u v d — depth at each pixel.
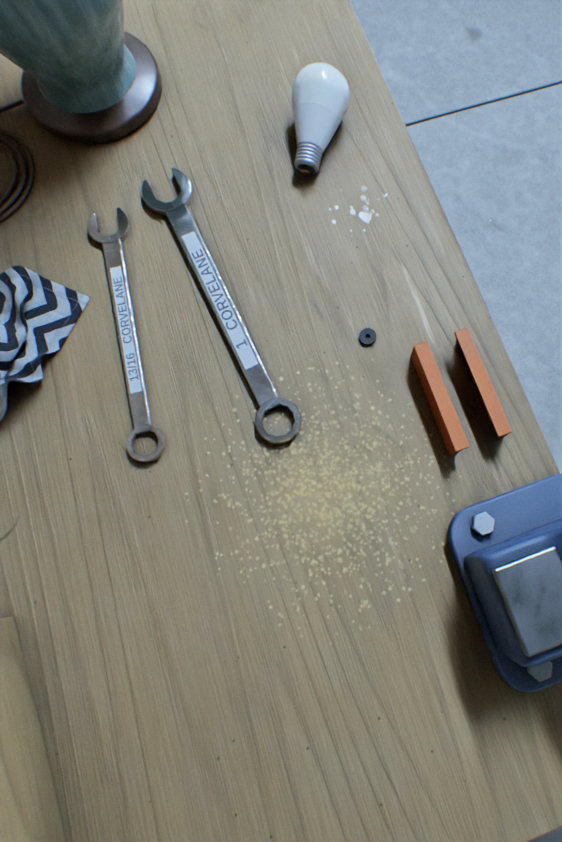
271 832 0.393
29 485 0.455
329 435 0.471
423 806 0.399
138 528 0.447
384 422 0.475
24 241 0.515
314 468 0.463
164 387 0.480
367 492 0.459
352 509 0.455
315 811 0.397
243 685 0.418
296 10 0.596
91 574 0.437
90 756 0.403
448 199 1.594
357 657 0.425
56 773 0.400
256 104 0.562
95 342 0.489
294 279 0.510
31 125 0.549
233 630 0.428
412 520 0.454
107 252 0.506
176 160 0.542
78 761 0.402
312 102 0.507
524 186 1.611
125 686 0.416
